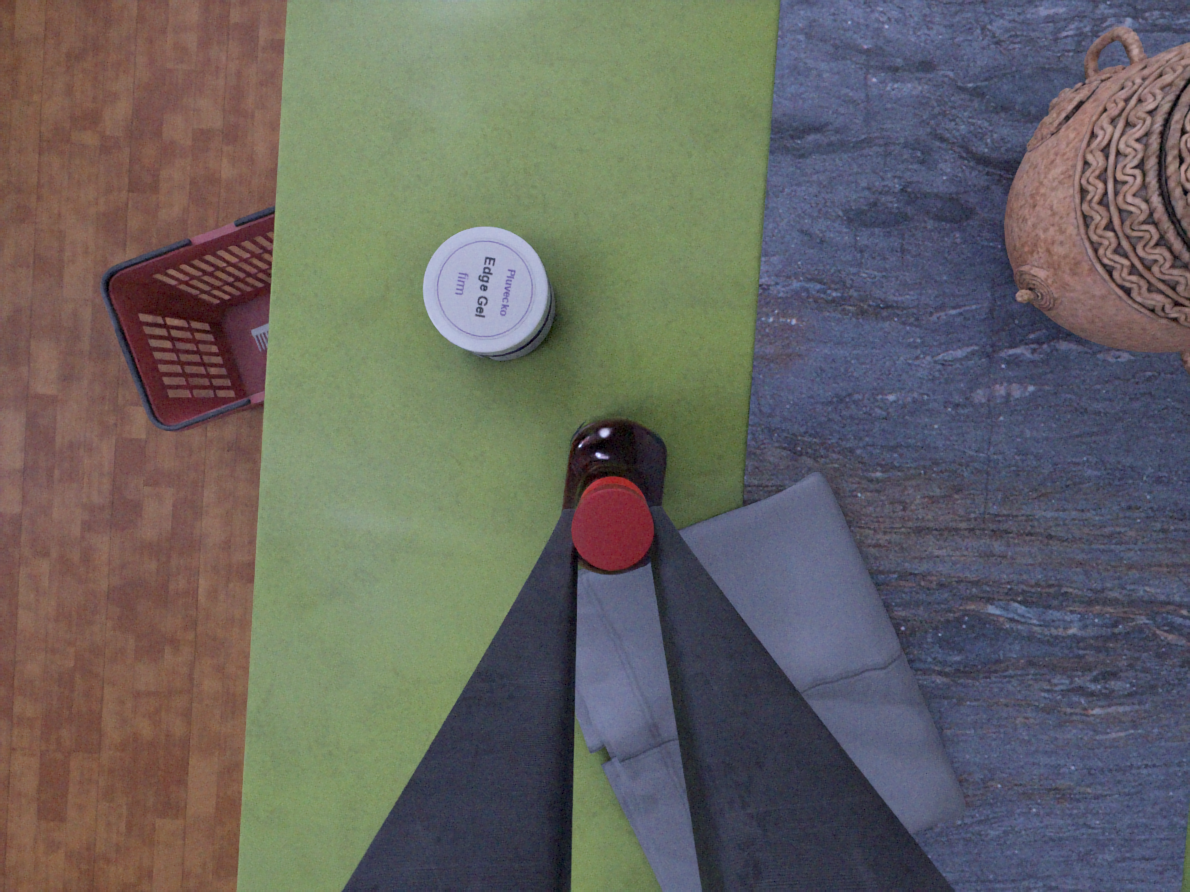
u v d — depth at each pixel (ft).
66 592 4.035
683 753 0.360
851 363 1.023
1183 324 0.771
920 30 1.010
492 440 1.035
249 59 3.947
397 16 1.020
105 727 4.055
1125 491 1.025
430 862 0.258
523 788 0.289
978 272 1.018
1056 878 1.041
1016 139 1.013
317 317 1.033
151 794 4.063
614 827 1.050
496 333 0.883
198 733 4.052
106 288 3.215
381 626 1.044
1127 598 1.029
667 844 1.021
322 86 1.024
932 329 1.021
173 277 3.430
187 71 3.951
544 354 1.032
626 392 1.032
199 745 4.053
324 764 1.050
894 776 0.996
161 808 4.065
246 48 3.945
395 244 1.029
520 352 0.969
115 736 4.056
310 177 1.027
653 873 1.051
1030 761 1.037
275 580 1.043
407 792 0.290
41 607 4.039
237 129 3.958
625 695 0.995
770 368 1.024
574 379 1.032
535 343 0.978
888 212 1.017
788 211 1.018
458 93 1.022
